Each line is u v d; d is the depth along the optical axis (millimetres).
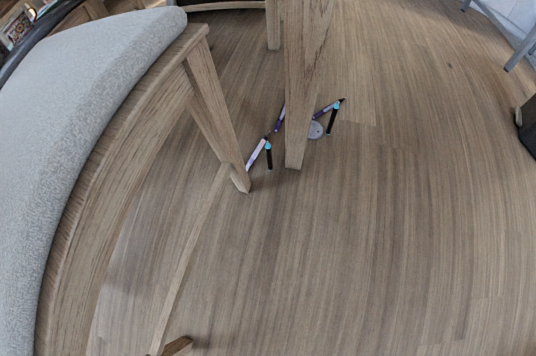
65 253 99
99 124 117
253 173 600
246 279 499
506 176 558
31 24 252
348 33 845
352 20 896
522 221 486
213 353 428
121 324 446
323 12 185
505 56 902
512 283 412
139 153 167
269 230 541
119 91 124
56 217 97
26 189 82
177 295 317
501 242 473
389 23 901
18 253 69
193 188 590
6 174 88
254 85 723
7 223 74
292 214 554
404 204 549
